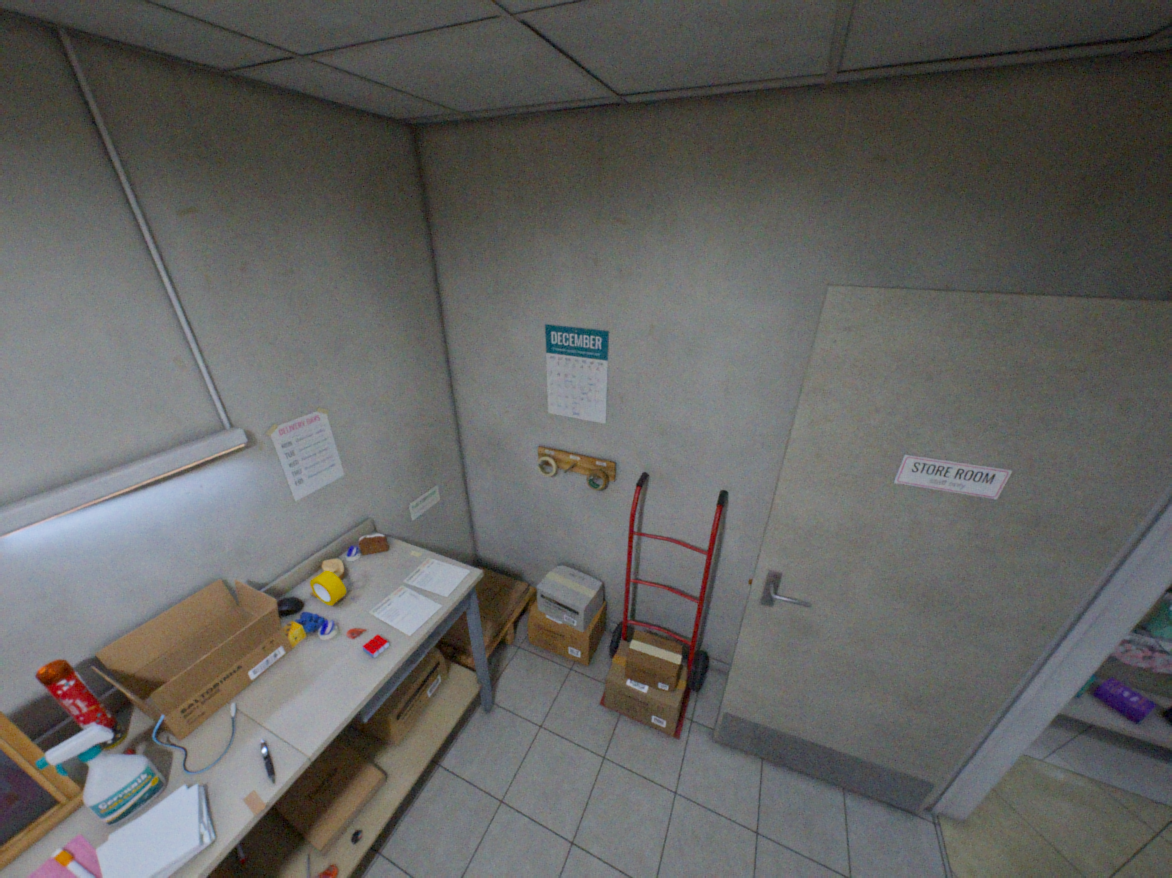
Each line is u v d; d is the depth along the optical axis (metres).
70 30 0.901
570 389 1.946
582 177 1.549
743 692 1.781
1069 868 1.604
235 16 0.841
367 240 1.636
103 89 0.969
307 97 1.350
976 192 1.158
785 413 1.606
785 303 1.454
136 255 1.070
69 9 0.825
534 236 1.715
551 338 1.875
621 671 2.054
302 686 1.273
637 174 1.472
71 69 0.923
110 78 0.975
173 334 1.165
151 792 1.008
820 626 1.507
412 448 2.067
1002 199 1.143
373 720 1.712
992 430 1.076
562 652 2.362
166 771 1.071
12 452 0.952
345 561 1.750
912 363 1.072
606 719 2.072
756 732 1.857
